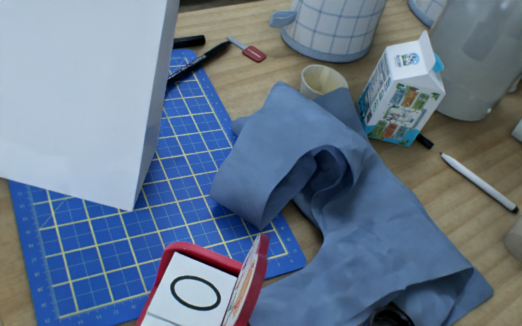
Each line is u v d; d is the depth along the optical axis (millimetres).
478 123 676
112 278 399
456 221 546
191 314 324
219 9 687
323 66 607
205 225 454
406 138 595
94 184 427
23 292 376
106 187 428
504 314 482
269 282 437
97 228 424
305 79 608
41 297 375
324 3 620
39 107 380
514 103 733
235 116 559
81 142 399
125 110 376
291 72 638
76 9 327
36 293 376
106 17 330
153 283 406
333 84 614
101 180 423
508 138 672
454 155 618
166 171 482
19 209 416
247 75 611
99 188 429
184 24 644
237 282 337
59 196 434
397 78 536
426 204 550
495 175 614
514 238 552
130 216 440
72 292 384
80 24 334
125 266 409
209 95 567
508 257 532
